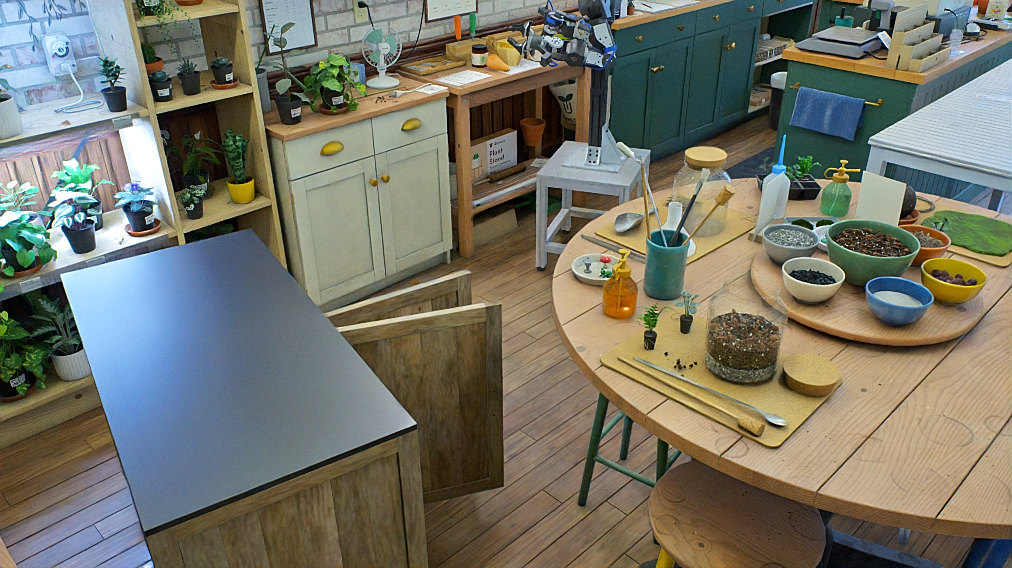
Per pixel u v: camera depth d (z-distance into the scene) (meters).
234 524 1.438
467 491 2.332
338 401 1.631
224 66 2.745
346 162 3.121
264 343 1.819
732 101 5.166
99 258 2.643
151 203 2.727
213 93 2.741
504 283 3.587
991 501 1.182
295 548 1.540
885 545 2.265
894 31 3.144
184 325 1.888
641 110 4.501
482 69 3.626
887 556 2.073
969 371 1.462
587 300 1.695
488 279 3.621
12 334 2.605
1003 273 1.777
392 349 2.028
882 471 1.239
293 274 3.239
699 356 1.501
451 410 2.177
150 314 1.933
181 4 2.680
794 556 1.451
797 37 5.653
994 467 1.245
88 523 2.367
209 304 1.971
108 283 2.068
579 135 4.102
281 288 2.036
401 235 3.466
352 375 1.709
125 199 2.698
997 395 1.400
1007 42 3.701
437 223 3.593
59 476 2.541
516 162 4.258
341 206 3.188
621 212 2.079
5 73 2.603
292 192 2.997
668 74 4.564
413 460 1.604
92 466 2.580
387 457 1.572
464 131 3.500
